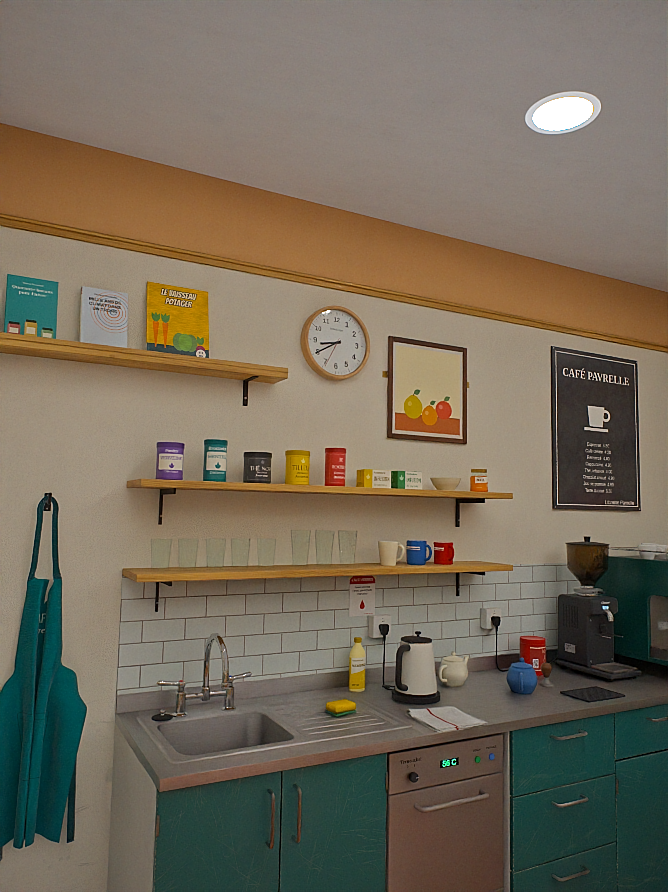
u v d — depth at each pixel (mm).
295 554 2627
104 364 2339
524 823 2291
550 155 2381
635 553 3524
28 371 2230
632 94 2027
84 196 2355
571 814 2392
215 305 2550
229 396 2549
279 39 1820
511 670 2640
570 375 3378
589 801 2436
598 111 2108
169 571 2237
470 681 2793
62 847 2173
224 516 2505
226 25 1771
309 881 1918
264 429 2605
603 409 3471
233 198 2615
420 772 2138
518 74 1945
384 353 2888
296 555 2629
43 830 2115
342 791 1986
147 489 2382
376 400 2852
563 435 3325
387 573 2544
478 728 2207
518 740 2306
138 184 2446
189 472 2456
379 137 2288
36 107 2155
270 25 1768
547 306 3358
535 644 2926
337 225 2825
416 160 2433
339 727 2181
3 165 2240
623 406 3543
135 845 1914
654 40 1795
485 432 3115
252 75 1974
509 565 2823
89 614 2262
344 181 2599
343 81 1993
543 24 1745
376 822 2030
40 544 2208
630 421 3560
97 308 2312
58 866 2163
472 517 3043
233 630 2481
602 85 1987
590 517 3390
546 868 2321
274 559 2585
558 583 3246
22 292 2207
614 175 2512
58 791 2097
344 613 2698
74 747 2102
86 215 2353
